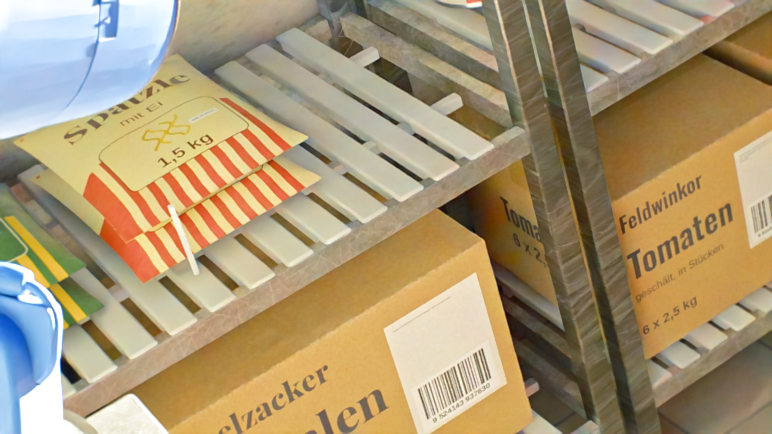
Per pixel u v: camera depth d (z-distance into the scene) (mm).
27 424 645
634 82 2022
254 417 1993
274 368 1983
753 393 2413
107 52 574
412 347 2081
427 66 2147
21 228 1868
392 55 2227
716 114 2246
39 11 537
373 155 1996
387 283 2059
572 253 2066
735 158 2223
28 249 1831
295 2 2333
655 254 2214
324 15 2333
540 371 2330
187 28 2260
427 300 2067
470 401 2166
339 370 2034
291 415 2020
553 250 2060
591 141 2016
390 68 2401
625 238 2177
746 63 2375
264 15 2315
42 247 1835
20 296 646
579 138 2004
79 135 1997
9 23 525
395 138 2014
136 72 599
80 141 1985
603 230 2080
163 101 1999
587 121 2001
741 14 2074
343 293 2066
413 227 2143
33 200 2233
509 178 2351
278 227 1922
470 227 2646
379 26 2365
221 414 1966
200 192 1867
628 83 2017
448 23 2231
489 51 2540
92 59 570
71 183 1960
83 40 560
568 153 2024
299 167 1967
